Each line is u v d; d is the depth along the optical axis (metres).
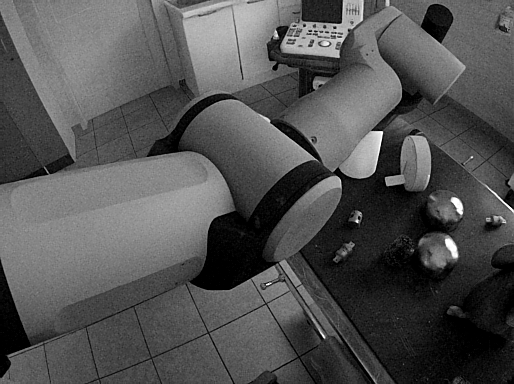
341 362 0.601
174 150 0.238
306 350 1.284
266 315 1.420
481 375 0.486
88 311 0.146
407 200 0.821
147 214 0.165
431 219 0.738
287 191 0.198
